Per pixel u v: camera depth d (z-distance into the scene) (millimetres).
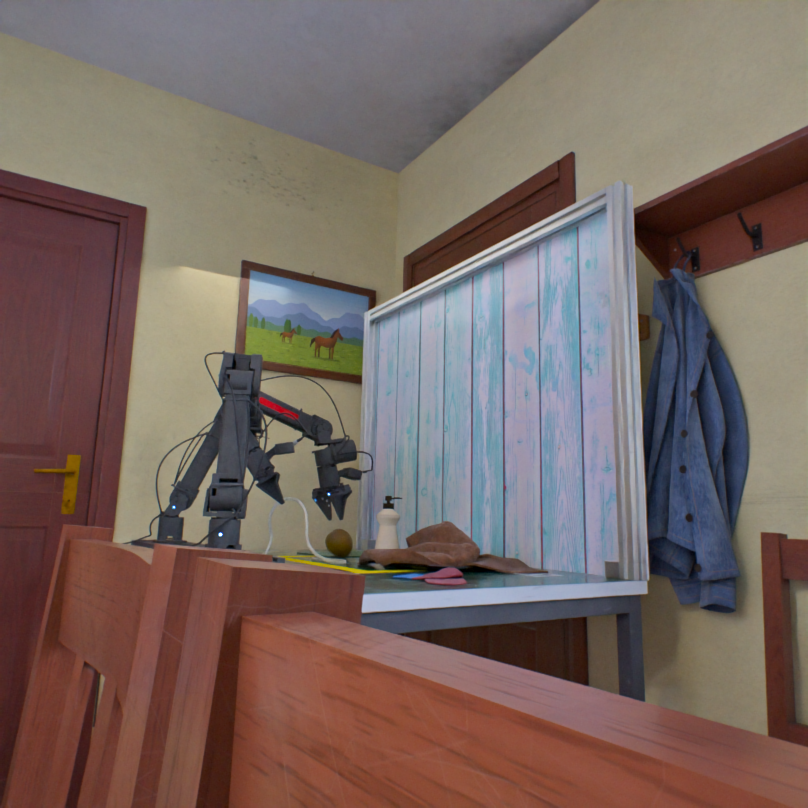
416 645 122
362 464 2337
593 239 1565
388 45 2256
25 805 494
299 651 129
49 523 2135
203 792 143
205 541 2372
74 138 2326
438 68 2364
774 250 1454
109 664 402
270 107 2613
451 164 2687
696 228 1628
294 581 160
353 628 139
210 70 2406
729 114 1607
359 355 2815
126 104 2442
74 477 2189
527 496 1654
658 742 72
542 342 1673
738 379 1506
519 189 2256
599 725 77
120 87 2439
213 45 2278
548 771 77
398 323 2313
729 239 1547
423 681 98
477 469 1838
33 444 2143
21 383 2149
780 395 1419
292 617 152
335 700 116
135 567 360
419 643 124
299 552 1958
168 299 2423
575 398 1554
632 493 1342
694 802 63
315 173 2841
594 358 1518
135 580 352
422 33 2197
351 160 2952
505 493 1726
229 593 152
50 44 2299
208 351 2476
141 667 235
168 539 1667
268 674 138
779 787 61
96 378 2271
